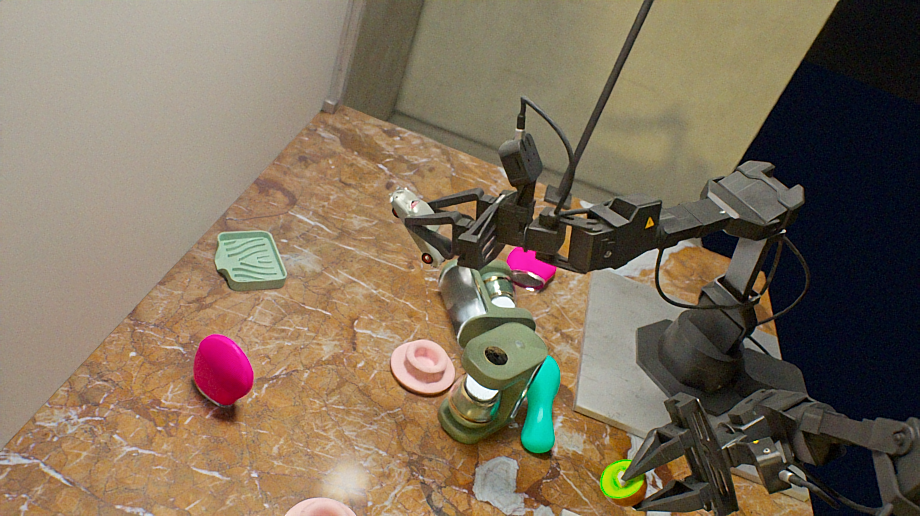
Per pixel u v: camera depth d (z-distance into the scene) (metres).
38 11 0.629
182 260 1.164
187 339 1.048
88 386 0.942
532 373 1.035
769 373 1.290
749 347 1.428
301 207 1.360
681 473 1.142
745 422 0.882
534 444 1.068
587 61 3.315
